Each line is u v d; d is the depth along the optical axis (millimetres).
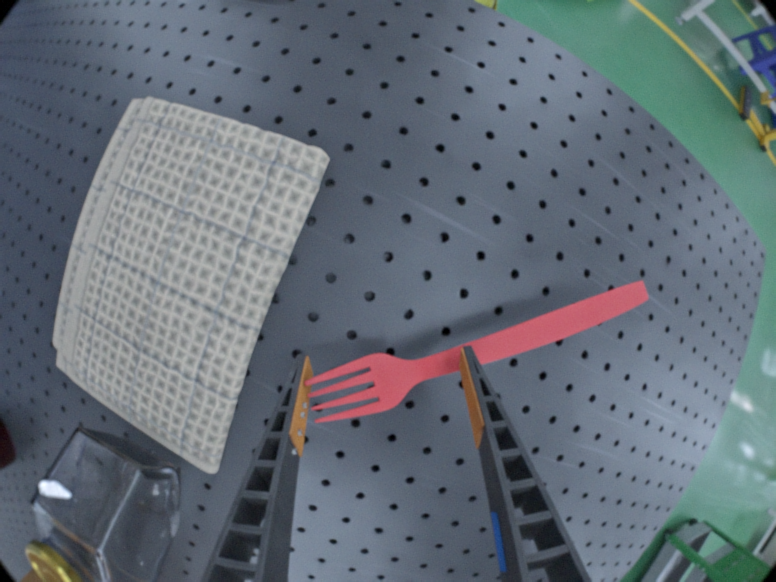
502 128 209
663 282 222
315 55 199
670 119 946
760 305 1025
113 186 184
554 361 218
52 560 72
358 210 206
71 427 198
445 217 209
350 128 203
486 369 215
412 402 221
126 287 188
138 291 189
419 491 217
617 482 229
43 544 77
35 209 187
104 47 184
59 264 193
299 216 196
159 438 197
